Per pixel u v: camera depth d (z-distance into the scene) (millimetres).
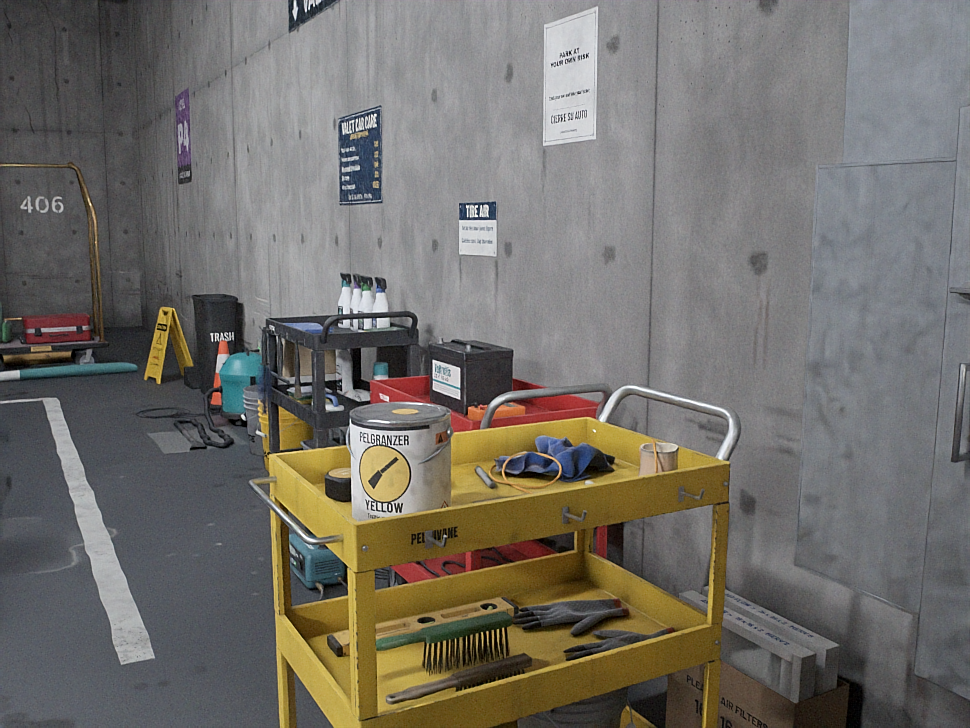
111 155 11185
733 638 2074
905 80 1427
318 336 3568
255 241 6320
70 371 7692
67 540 3710
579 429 2035
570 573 2080
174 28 8440
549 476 1818
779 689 1951
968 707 1769
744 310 2247
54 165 7795
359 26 4348
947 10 1352
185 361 7651
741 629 2039
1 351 7531
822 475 1579
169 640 2823
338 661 1692
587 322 2849
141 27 10166
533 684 1508
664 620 1845
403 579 3079
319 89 4919
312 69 5000
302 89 5178
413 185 3925
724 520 1670
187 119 8141
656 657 1635
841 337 1523
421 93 3790
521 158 3125
